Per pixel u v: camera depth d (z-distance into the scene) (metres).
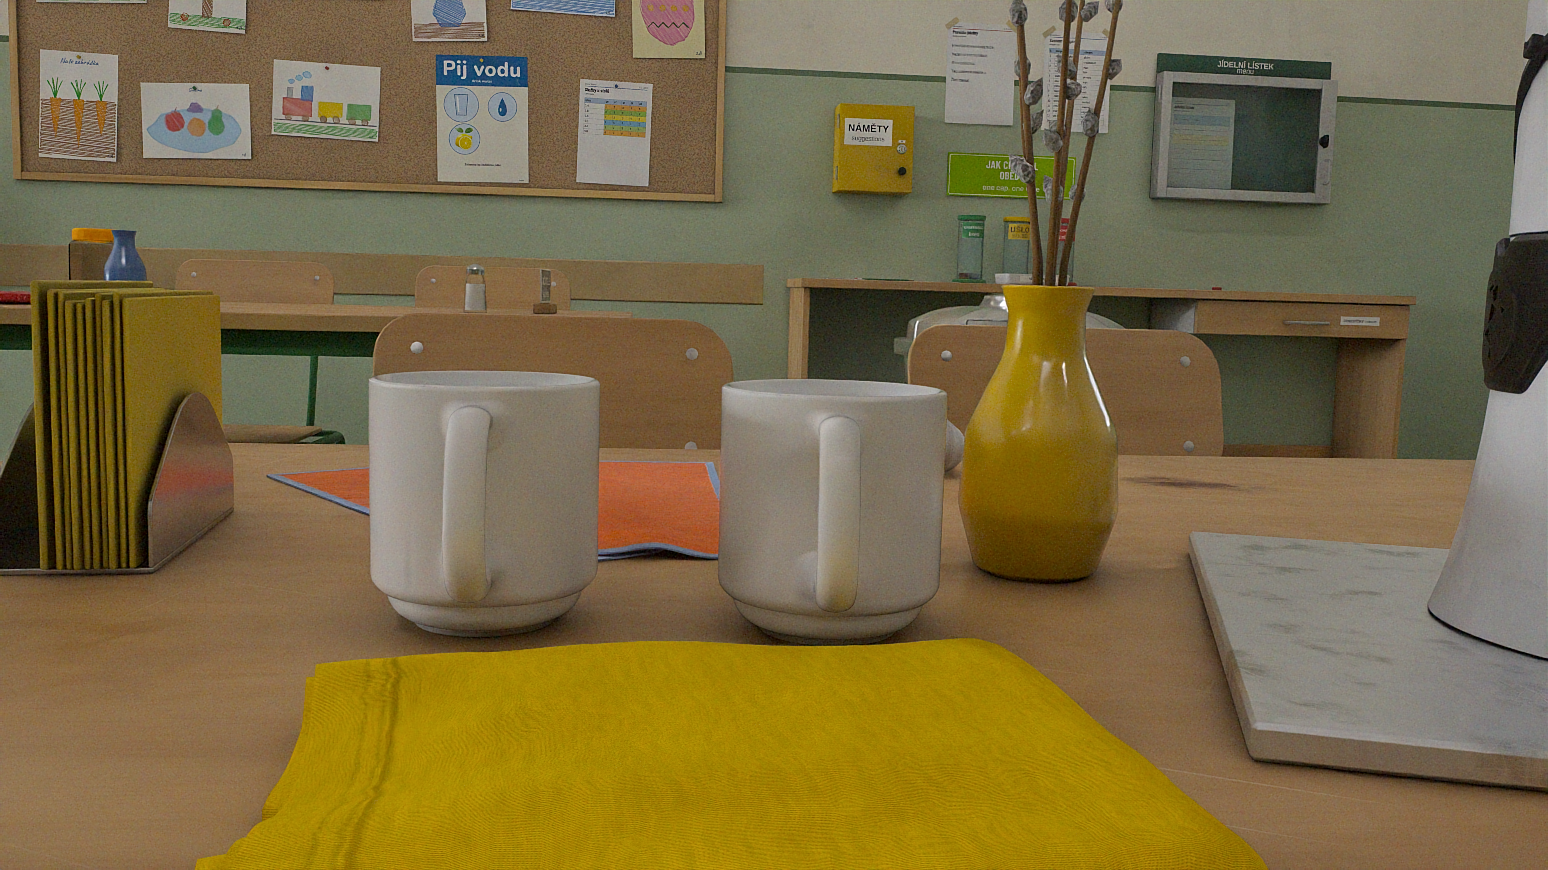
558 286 2.983
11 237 3.587
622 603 0.503
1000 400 0.557
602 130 3.717
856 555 0.396
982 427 0.560
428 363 1.187
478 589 0.402
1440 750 0.334
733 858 0.230
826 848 0.237
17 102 3.532
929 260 3.873
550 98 3.693
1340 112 3.959
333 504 0.705
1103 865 0.234
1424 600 0.495
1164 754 0.351
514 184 3.709
